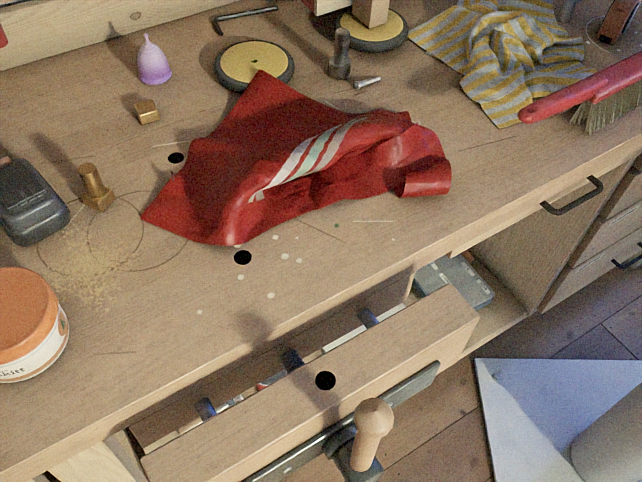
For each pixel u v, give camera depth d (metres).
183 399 0.554
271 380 1.221
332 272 0.596
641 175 0.990
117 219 0.627
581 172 0.722
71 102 0.738
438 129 0.734
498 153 0.712
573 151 0.719
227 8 0.881
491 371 1.477
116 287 0.575
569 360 1.504
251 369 0.592
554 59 0.819
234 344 0.542
